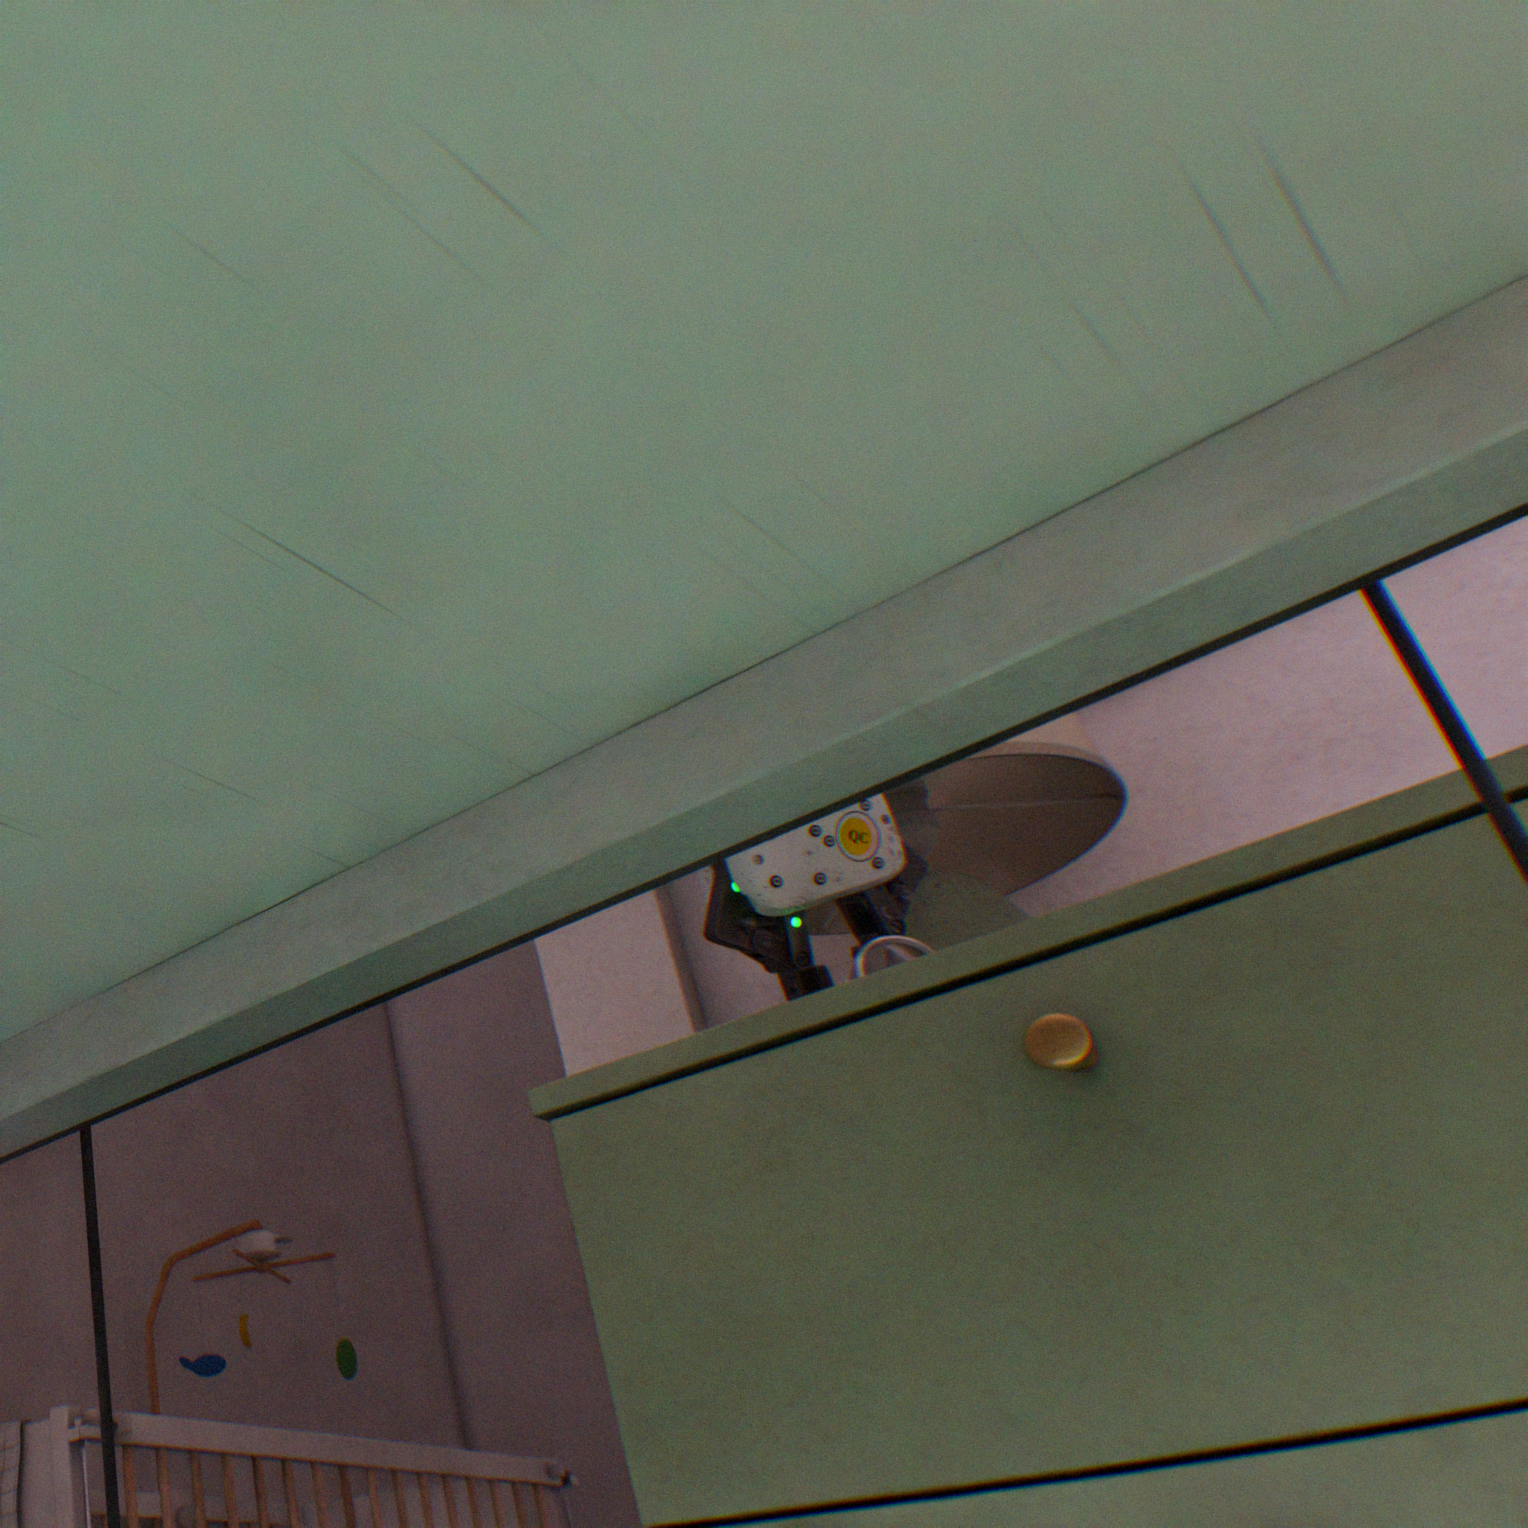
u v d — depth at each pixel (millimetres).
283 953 689
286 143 363
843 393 442
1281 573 455
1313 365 441
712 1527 742
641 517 484
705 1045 811
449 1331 4080
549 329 416
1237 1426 605
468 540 490
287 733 581
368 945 654
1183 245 401
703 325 418
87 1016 779
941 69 355
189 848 654
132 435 443
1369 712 1039
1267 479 448
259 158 366
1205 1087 646
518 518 482
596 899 619
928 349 429
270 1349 3609
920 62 353
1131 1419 632
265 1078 4016
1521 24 347
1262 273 410
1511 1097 572
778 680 547
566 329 416
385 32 340
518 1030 4188
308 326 411
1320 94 363
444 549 493
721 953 1332
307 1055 4180
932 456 467
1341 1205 601
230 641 530
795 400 444
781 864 850
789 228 391
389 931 647
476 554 496
